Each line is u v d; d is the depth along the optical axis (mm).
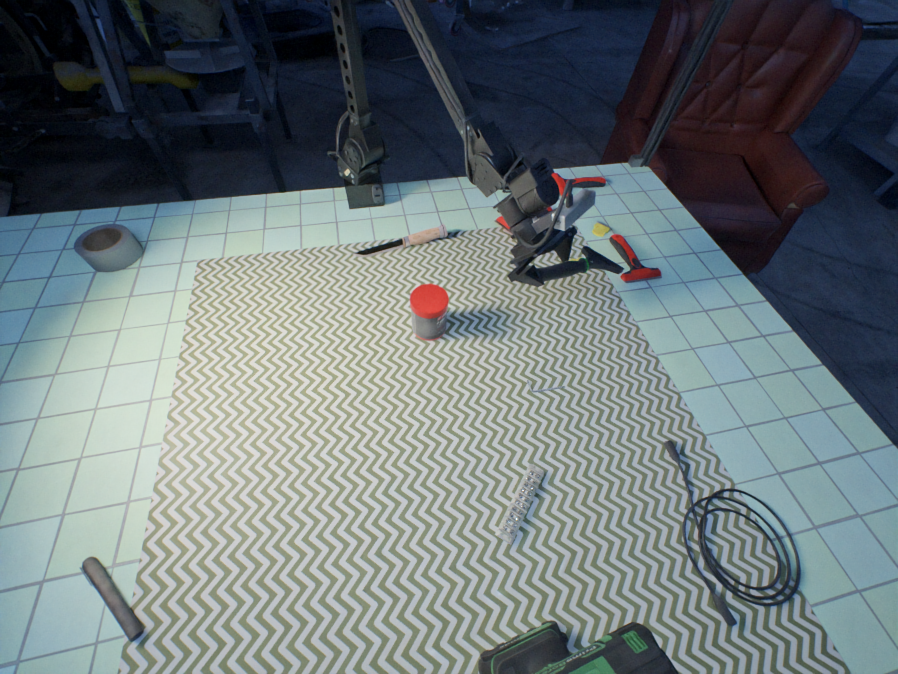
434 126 2780
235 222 957
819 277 2078
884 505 641
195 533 569
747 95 1697
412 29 579
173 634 502
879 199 2497
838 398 753
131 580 534
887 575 582
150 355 734
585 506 616
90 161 2350
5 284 813
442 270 896
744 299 891
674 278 919
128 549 554
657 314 853
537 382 740
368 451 650
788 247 2207
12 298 794
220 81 1911
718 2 869
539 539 586
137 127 1731
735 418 718
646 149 1147
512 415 699
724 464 667
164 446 638
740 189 1669
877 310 1960
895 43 4267
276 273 866
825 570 582
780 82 1637
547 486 631
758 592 561
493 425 687
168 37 3197
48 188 2189
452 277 885
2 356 718
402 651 504
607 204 1071
